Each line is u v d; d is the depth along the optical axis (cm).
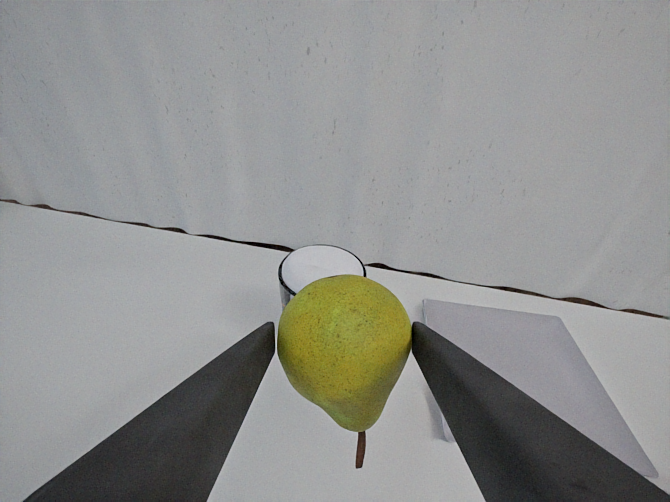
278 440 30.3
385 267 89.1
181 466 6.3
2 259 51.2
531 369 37.5
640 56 30.9
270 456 29.2
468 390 8.4
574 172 38.6
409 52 35.2
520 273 49.0
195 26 38.4
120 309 43.3
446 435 29.6
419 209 45.9
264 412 32.5
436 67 35.1
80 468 5.7
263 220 55.2
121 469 5.7
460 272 50.4
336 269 27.0
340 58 37.0
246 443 30.0
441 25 32.9
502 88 34.8
